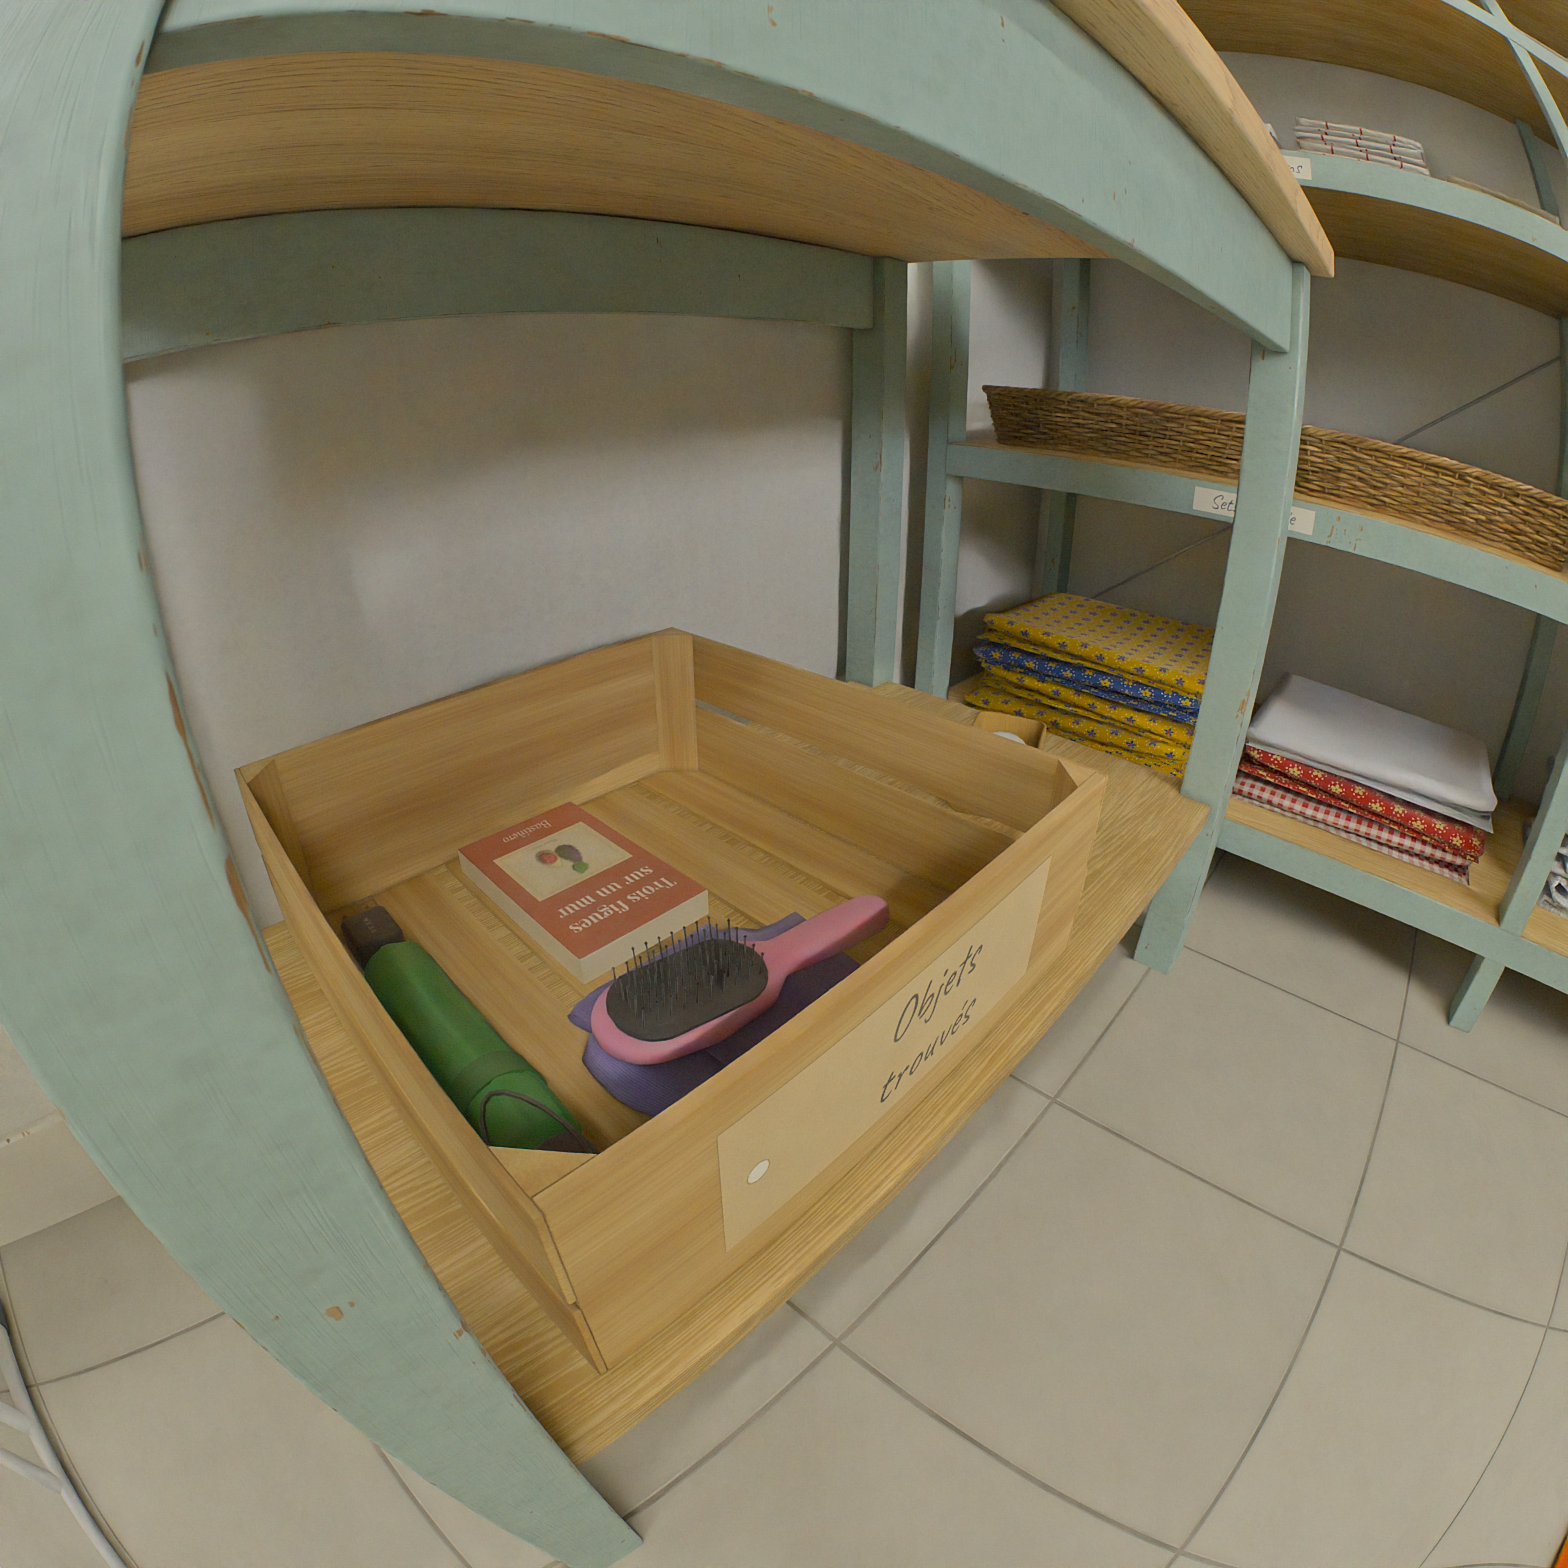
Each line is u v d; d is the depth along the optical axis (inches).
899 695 37.09
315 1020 18.04
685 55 4.27
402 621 23.21
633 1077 16.04
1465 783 26.92
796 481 33.62
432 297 18.43
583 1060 16.78
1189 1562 10.08
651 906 21.08
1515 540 20.57
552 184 17.02
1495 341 25.46
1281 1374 14.70
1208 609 44.52
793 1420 16.01
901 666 44.07
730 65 4.53
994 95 6.59
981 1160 23.44
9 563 2.46
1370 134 18.97
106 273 2.32
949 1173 23.08
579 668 25.91
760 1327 18.56
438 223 17.64
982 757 20.50
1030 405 34.31
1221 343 37.95
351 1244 4.96
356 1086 16.24
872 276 29.88
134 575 2.96
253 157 10.41
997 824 26.61
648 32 3.99
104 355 2.49
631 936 20.18
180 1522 9.18
